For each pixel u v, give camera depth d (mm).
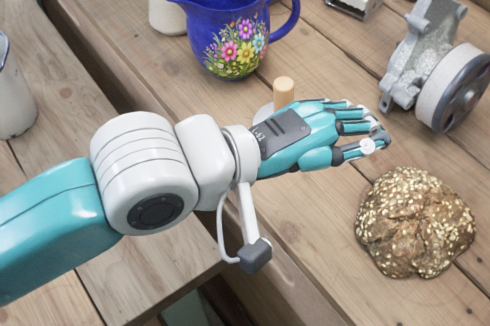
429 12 493
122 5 730
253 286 732
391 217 460
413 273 458
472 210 502
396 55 543
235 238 668
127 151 292
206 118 327
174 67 645
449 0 505
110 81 863
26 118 661
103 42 741
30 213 296
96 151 305
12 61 607
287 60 643
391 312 445
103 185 294
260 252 293
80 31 864
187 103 607
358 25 678
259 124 347
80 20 811
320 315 519
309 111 350
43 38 793
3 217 301
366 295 456
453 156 543
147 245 566
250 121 586
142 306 524
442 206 467
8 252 288
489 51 639
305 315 569
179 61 651
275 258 582
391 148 553
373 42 656
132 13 717
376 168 538
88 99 706
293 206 516
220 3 622
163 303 535
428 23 489
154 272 546
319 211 511
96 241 307
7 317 521
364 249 484
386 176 503
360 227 478
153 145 297
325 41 661
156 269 548
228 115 593
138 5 728
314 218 507
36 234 288
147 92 662
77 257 312
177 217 315
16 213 299
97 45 794
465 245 468
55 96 713
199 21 546
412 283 460
